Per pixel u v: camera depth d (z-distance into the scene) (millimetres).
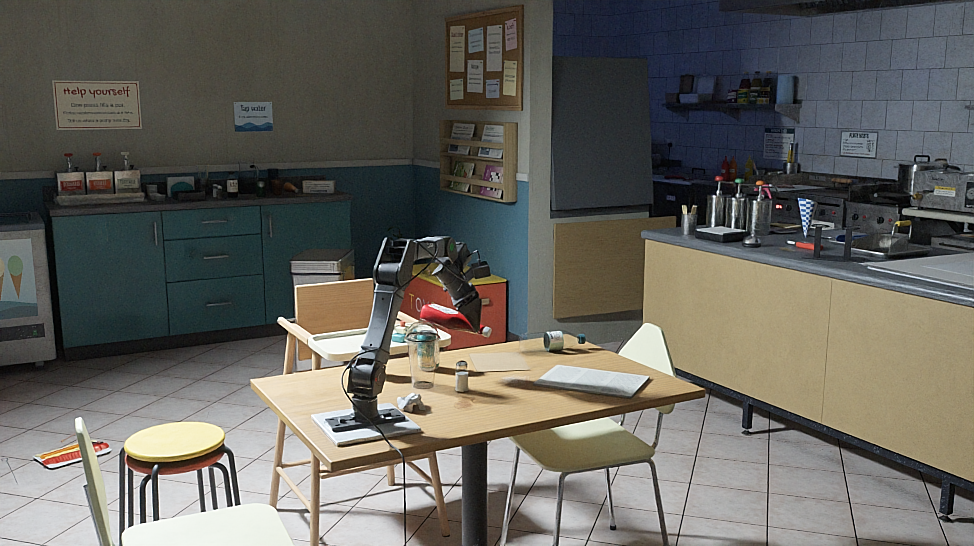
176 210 5530
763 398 4066
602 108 5567
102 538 1980
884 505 3519
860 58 6455
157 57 5826
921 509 3485
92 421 4437
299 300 3285
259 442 4165
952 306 3219
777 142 7192
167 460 2730
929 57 5989
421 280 5794
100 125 5728
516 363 2799
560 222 5534
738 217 4603
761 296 4020
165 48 5840
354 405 2144
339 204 6020
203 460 2800
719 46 7662
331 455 2081
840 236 4260
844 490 3654
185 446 2808
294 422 2293
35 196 5626
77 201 5480
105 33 5659
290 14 6182
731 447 4105
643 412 4564
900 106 6210
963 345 3196
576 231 5553
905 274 3469
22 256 5051
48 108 5579
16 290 5065
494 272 5852
